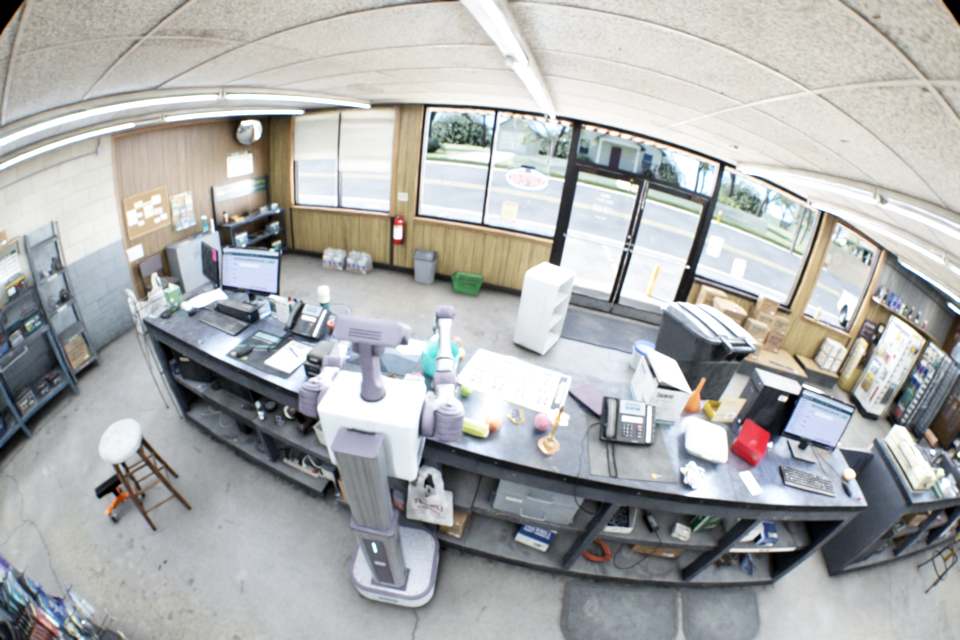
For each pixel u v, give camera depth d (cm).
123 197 249.7
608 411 142.4
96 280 240.0
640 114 241.8
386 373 165.9
